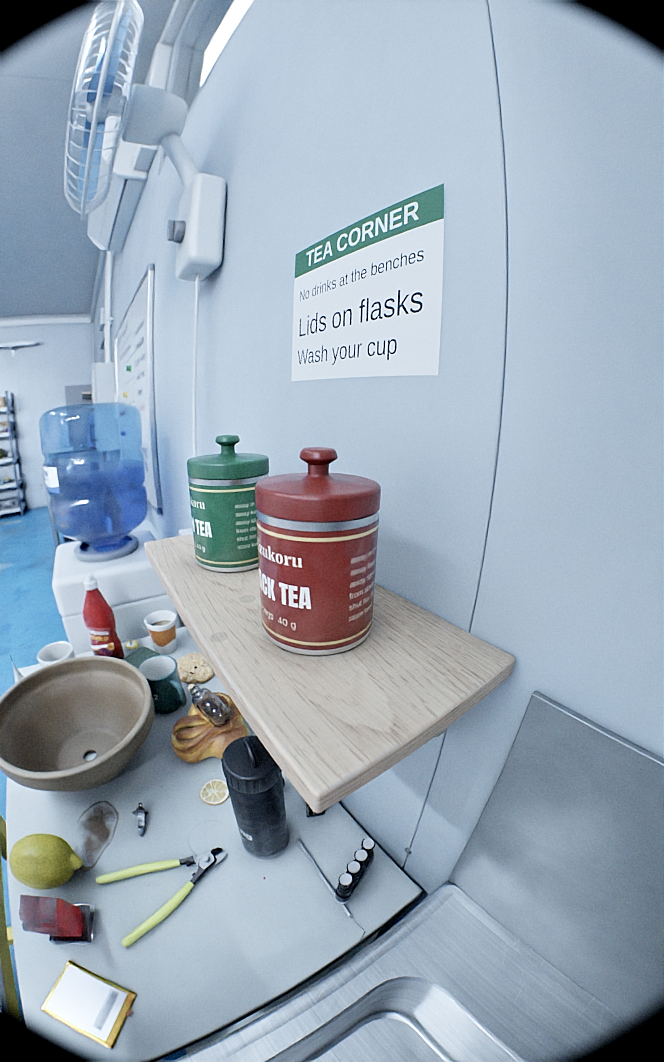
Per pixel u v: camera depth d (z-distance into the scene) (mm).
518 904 240
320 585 225
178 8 558
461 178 197
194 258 493
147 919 295
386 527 333
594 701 196
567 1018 153
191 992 228
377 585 347
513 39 123
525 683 238
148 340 1013
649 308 138
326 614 232
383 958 238
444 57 164
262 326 454
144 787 492
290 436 440
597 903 178
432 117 194
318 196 318
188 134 624
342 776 154
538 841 225
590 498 187
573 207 149
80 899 301
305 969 268
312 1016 185
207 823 449
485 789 277
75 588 793
